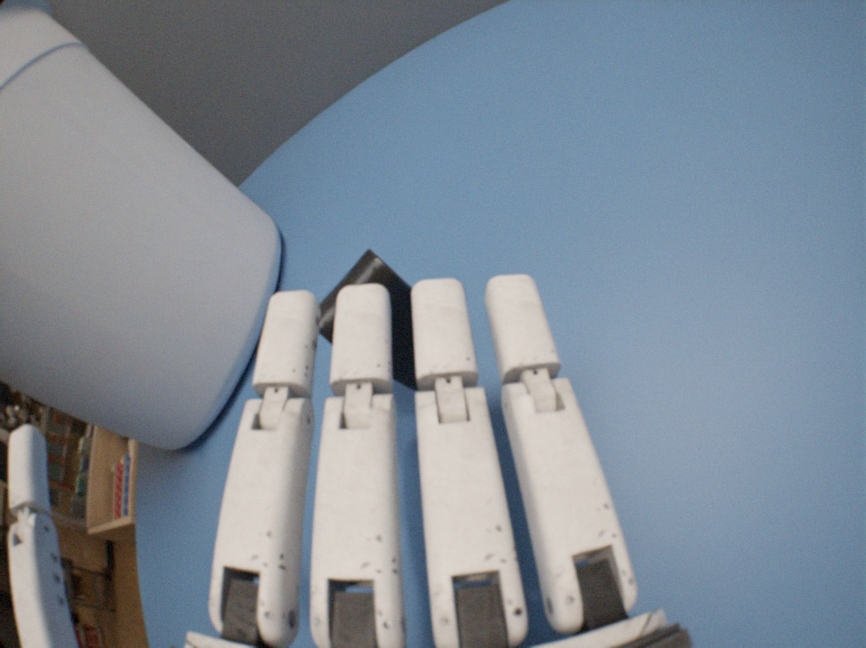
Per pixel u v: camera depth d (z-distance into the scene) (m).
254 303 0.248
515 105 0.239
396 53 0.440
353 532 0.054
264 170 0.490
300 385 0.080
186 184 0.203
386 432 0.070
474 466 0.064
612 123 0.184
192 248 0.203
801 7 0.123
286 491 0.060
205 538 0.203
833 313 0.083
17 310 0.103
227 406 0.252
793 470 0.075
